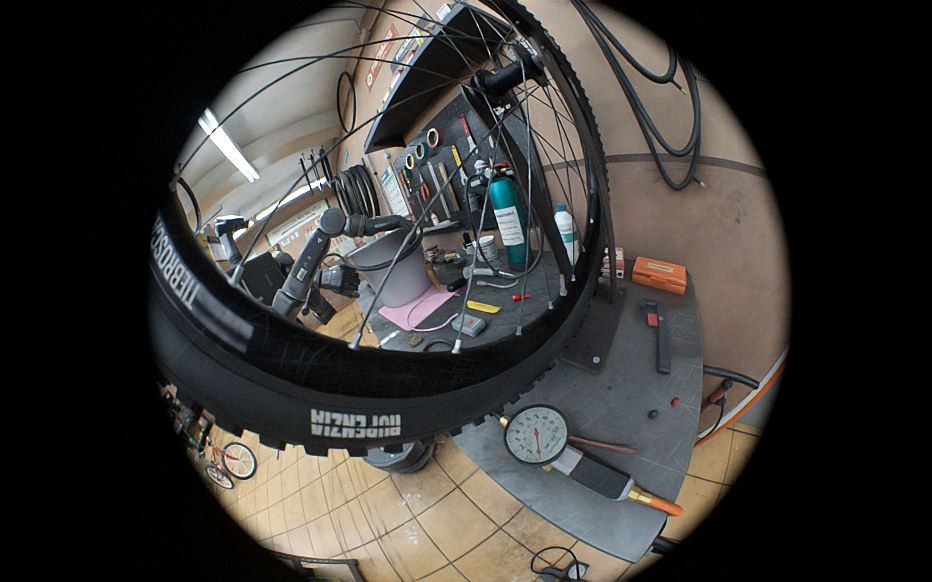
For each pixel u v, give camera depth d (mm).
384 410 86
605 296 335
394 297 611
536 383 254
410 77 320
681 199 221
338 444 64
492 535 403
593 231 293
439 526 479
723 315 208
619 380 195
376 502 608
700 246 227
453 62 293
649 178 264
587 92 223
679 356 161
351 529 403
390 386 93
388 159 1010
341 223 351
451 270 783
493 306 457
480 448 195
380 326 574
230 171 554
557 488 119
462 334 413
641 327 242
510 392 156
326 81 612
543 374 198
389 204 1454
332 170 2574
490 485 656
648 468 84
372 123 852
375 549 311
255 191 1343
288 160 1393
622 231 409
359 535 377
